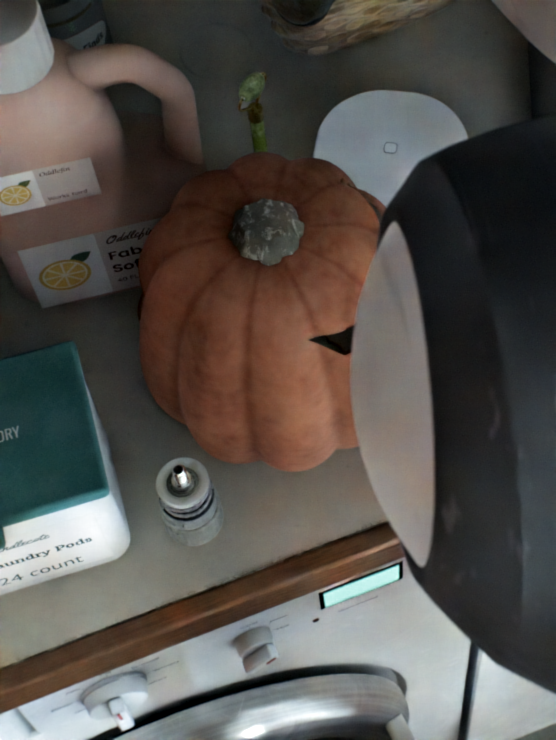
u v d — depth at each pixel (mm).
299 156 1117
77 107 891
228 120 1139
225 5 1203
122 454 989
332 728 1198
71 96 889
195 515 916
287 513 960
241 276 833
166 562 946
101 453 868
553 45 353
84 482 852
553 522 226
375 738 1275
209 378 845
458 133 1074
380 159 1061
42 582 943
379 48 1171
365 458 267
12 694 911
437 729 1544
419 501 246
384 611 1138
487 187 239
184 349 849
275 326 822
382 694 1249
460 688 1434
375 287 259
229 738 1135
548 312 223
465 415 229
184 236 853
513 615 238
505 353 224
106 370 1024
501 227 232
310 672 1230
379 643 1205
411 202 253
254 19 1194
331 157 1067
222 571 941
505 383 224
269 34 1184
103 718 1034
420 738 1549
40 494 849
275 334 823
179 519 916
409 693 1377
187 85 937
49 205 943
